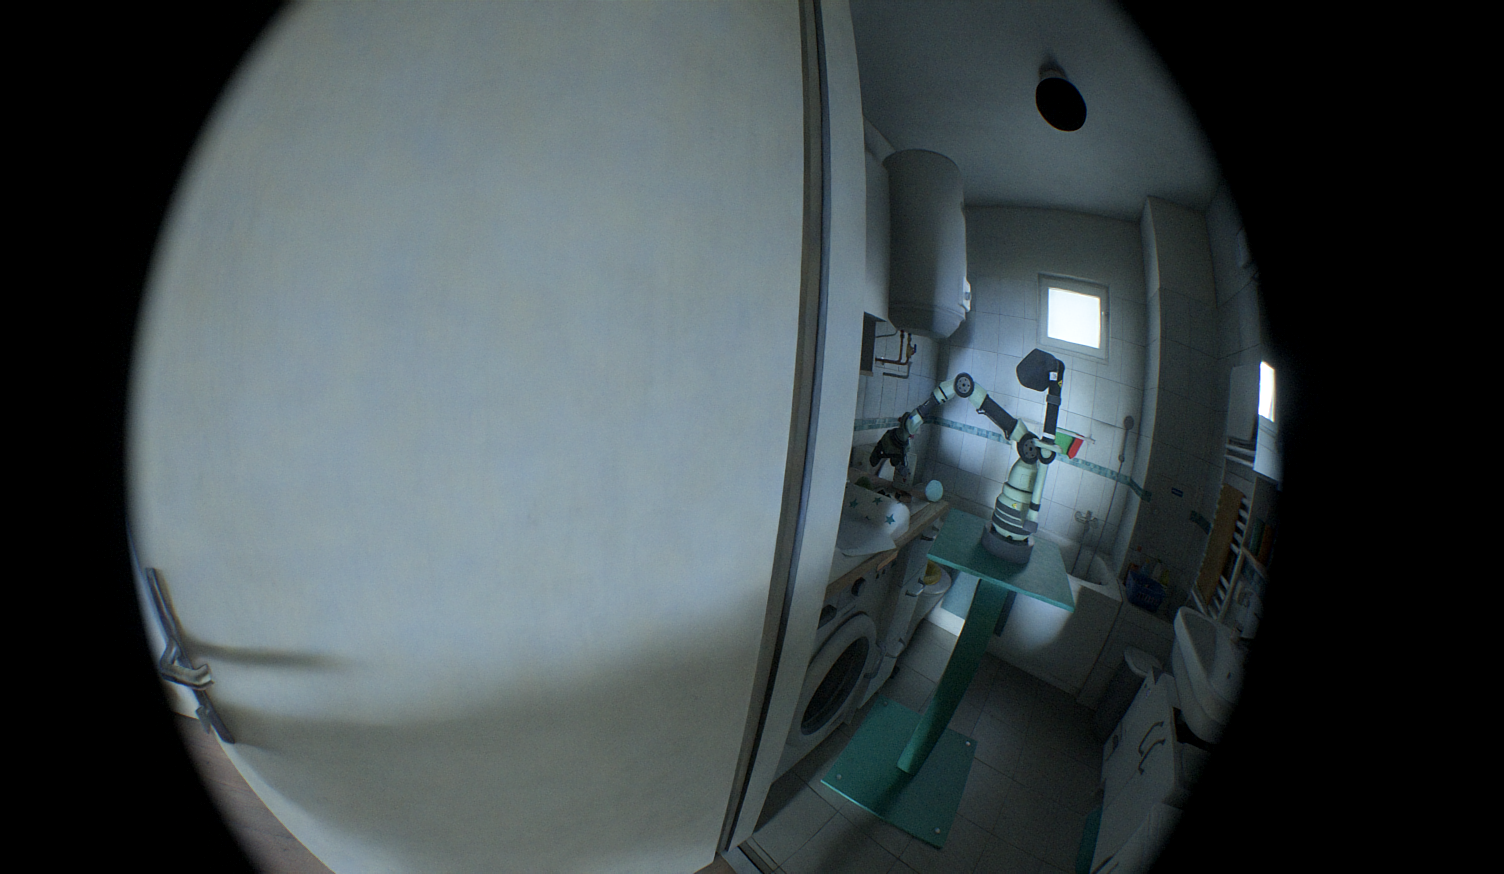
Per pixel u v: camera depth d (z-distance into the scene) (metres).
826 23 0.342
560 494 0.307
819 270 0.451
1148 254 0.721
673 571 0.396
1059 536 1.589
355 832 0.173
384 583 0.222
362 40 0.081
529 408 0.276
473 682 0.283
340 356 0.173
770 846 0.797
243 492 0.120
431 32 0.123
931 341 2.222
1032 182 1.233
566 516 0.314
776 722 0.645
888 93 1.128
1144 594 0.722
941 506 1.144
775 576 0.539
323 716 0.173
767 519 0.464
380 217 0.166
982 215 1.834
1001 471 2.012
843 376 0.503
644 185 0.283
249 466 0.124
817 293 0.457
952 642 1.686
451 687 0.269
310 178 0.111
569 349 0.285
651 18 0.226
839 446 0.532
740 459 0.416
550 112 0.217
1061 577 0.621
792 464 0.497
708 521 0.409
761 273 0.377
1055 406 0.440
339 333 0.169
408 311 0.202
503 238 0.231
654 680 0.418
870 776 1.004
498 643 0.295
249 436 0.122
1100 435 1.339
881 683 1.331
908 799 0.867
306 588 0.170
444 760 0.268
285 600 0.154
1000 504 0.784
